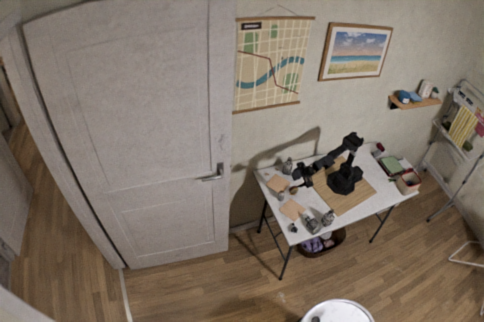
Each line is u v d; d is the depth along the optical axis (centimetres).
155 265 226.7
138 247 200.9
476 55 201.6
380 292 214.3
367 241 250.8
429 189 297.0
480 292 198.7
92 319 187.1
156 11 94.8
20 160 299.9
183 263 231.8
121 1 87.1
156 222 185.1
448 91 205.9
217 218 201.9
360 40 151.1
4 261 205.2
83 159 131.1
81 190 151.6
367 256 239.8
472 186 251.6
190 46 110.2
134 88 115.3
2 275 194.4
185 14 99.5
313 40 145.0
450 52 186.4
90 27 89.6
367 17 142.7
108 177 145.1
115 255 206.4
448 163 284.9
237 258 238.0
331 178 197.9
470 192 255.4
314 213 179.7
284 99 168.2
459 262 227.3
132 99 118.7
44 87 98.1
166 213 181.4
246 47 136.0
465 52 192.9
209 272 227.7
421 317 192.7
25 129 342.0
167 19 98.6
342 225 173.8
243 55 138.8
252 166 201.7
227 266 232.4
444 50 182.4
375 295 212.6
